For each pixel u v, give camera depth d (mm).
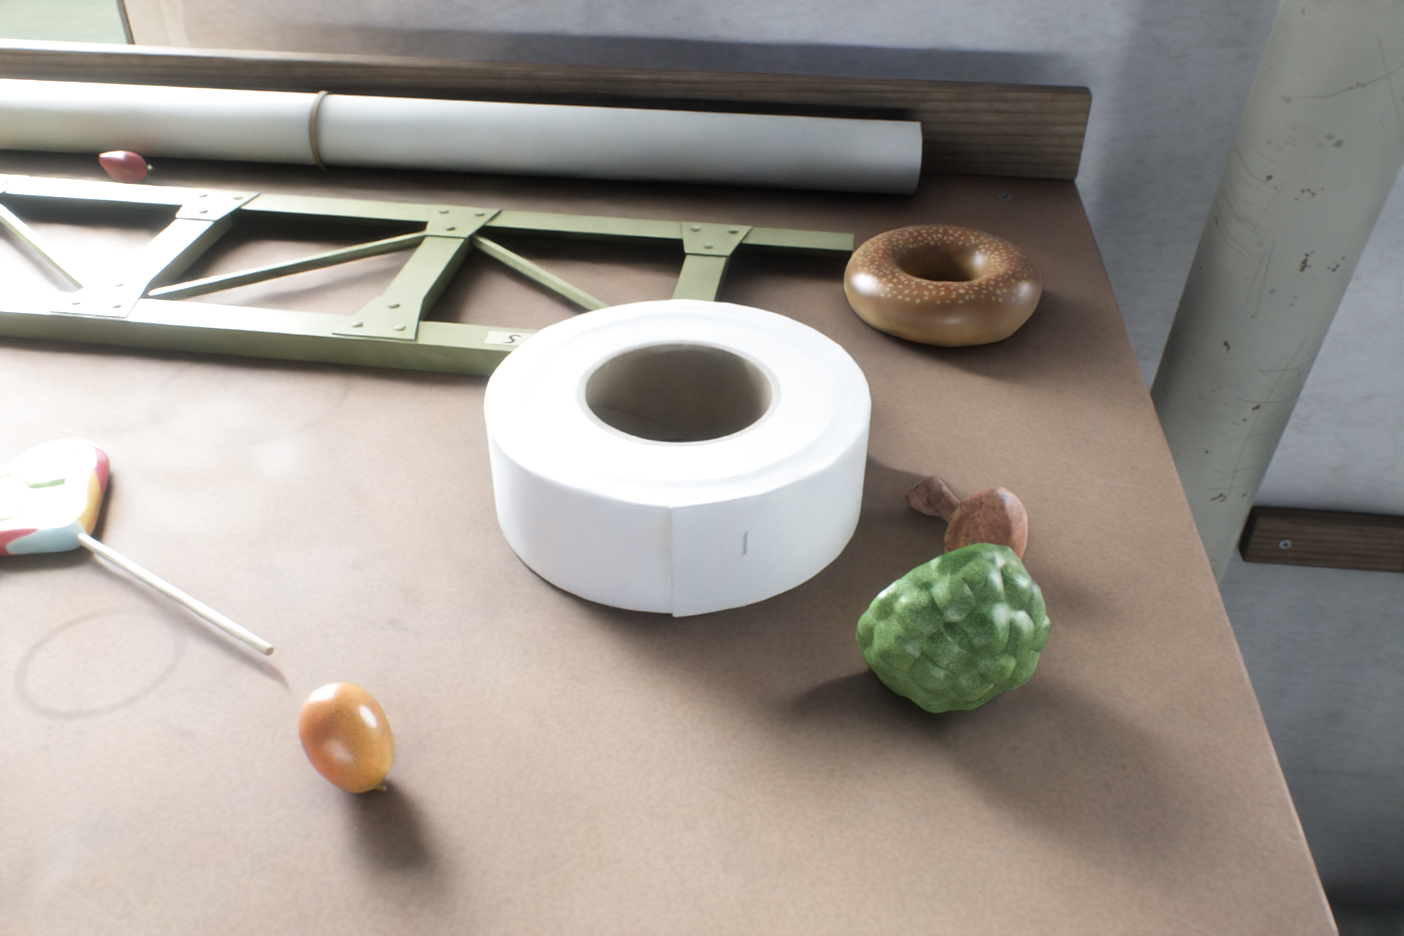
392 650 454
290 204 738
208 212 725
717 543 450
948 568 402
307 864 378
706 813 395
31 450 537
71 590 479
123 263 707
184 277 694
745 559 460
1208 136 891
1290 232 680
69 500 507
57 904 365
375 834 387
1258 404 765
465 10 892
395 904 367
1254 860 382
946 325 617
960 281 678
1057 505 530
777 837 388
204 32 922
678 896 370
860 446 482
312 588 481
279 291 682
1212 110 879
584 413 488
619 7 880
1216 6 839
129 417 578
